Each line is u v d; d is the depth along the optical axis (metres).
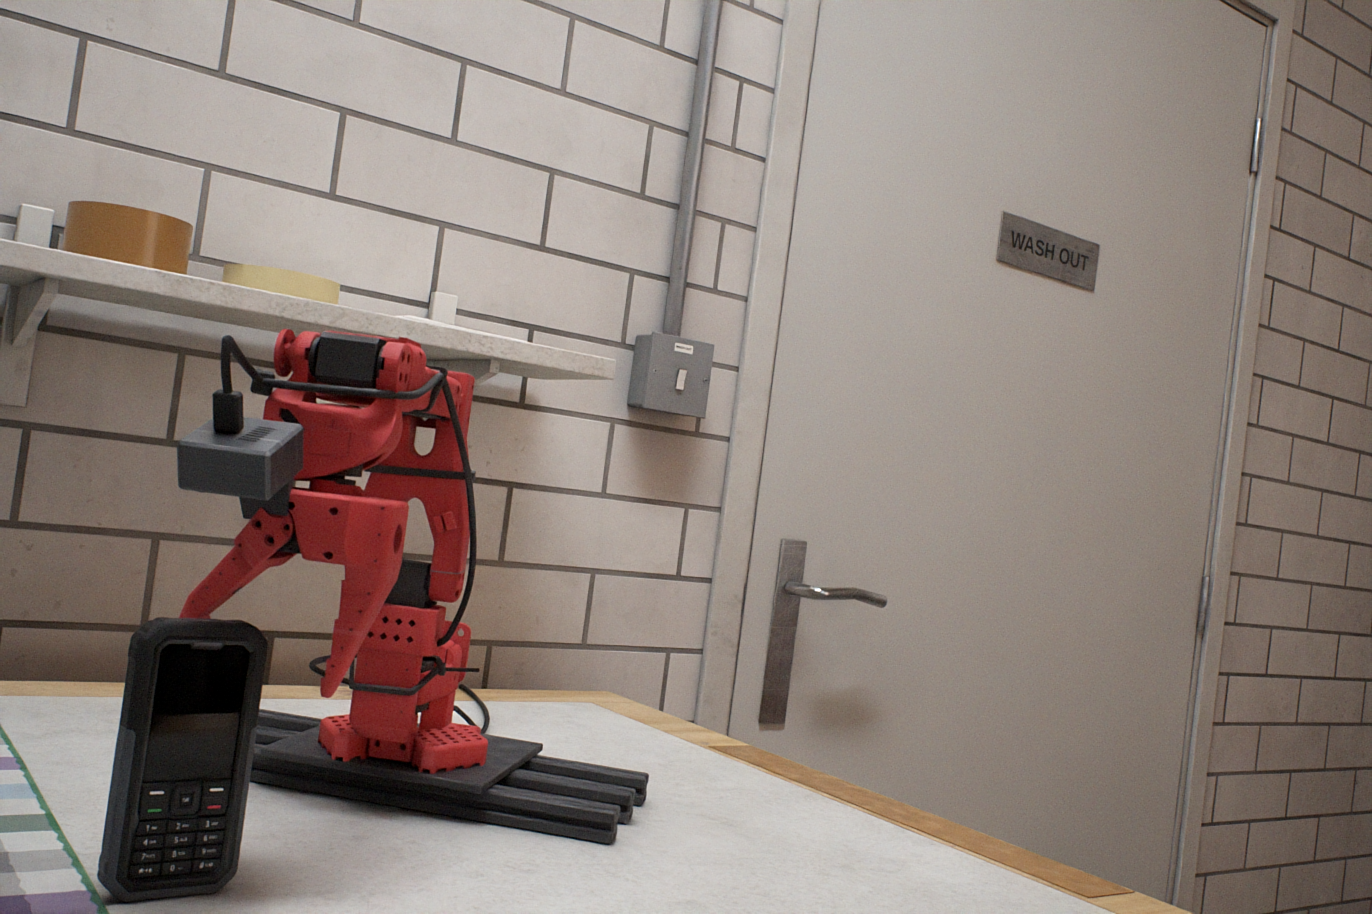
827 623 1.633
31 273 0.952
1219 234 2.087
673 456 1.478
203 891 0.606
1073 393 1.893
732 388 1.523
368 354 0.622
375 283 1.260
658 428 1.464
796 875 0.766
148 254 1.013
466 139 1.308
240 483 0.555
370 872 0.671
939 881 0.794
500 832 0.776
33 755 0.814
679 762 1.046
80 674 1.123
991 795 1.832
